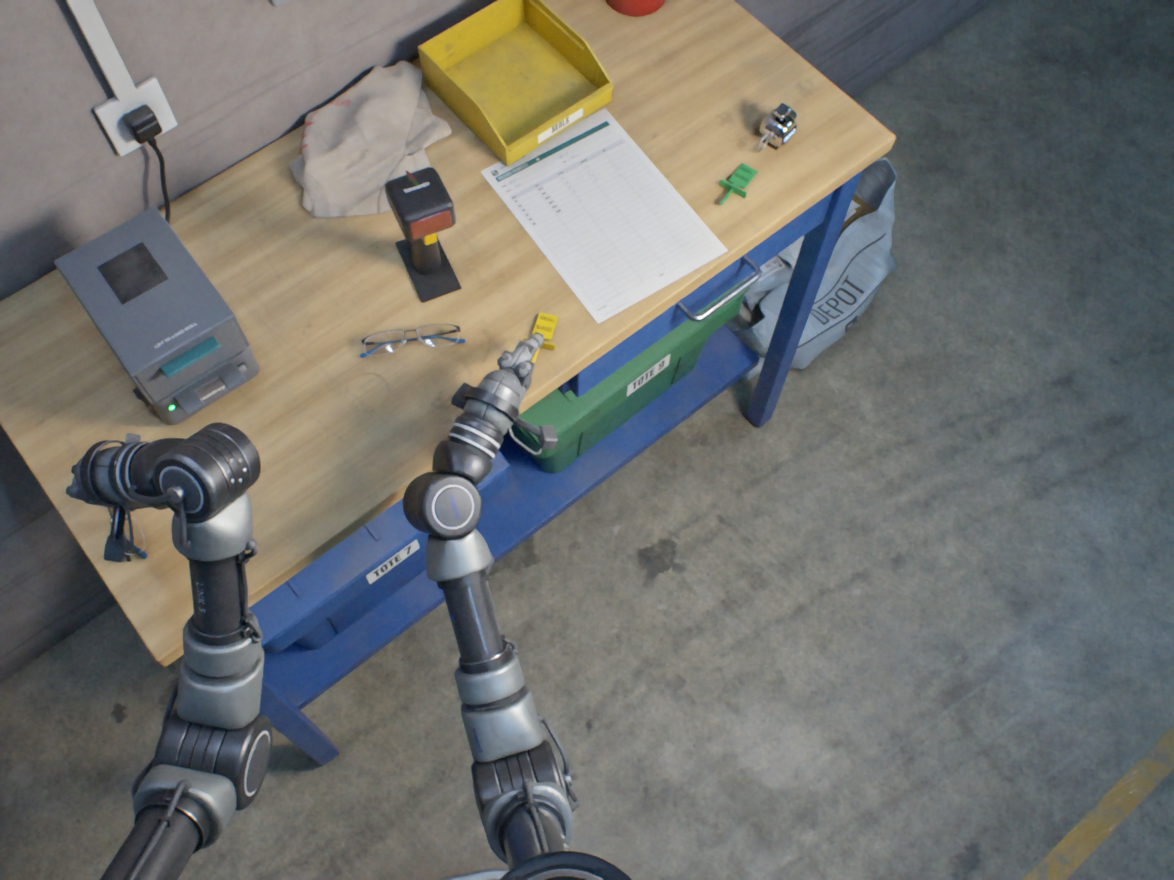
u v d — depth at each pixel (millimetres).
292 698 1954
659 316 1563
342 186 1524
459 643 1260
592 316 1442
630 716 2129
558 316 1438
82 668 2168
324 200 1516
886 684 2157
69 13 1223
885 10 2556
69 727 2119
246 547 1072
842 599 2231
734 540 2285
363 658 1993
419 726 2121
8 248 1403
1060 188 2677
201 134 1475
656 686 2154
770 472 2351
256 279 1466
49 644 2170
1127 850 2026
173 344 1254
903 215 2642
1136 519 2306
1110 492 2333
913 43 2799
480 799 1214
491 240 1493
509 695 1253
